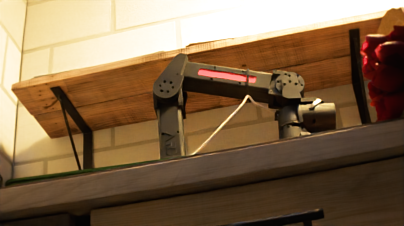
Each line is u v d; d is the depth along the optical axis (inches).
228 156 32.49
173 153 51.92
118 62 63.82
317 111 52.54
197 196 32.61
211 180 32.11
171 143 52.46
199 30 77.11
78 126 71.46
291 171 32.01
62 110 66.40
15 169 72.59
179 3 79.91
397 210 30.00
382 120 33.32
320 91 69.45
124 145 71.27
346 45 63.35
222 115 70.52
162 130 53.16
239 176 31.99
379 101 34.38
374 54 33.82
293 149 31.93
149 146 70.50
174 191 32.82
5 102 74.12
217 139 69.15
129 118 71.26
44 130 71.96
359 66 62.65
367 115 63.88
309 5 75.66
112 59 77.68
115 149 71.22
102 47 78.97
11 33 79.06
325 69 66.46
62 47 80.38
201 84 55.71
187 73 55.88
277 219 29.35
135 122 72.03
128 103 68.81
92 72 63.90
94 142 72.22
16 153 73.68
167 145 52.39
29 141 74.15
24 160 72.96
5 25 77.63
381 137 31.23
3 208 33.67
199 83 55.65
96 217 33.18
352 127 31.94
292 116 52.58
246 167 31.98
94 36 80.23
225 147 68.47
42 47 81.21
